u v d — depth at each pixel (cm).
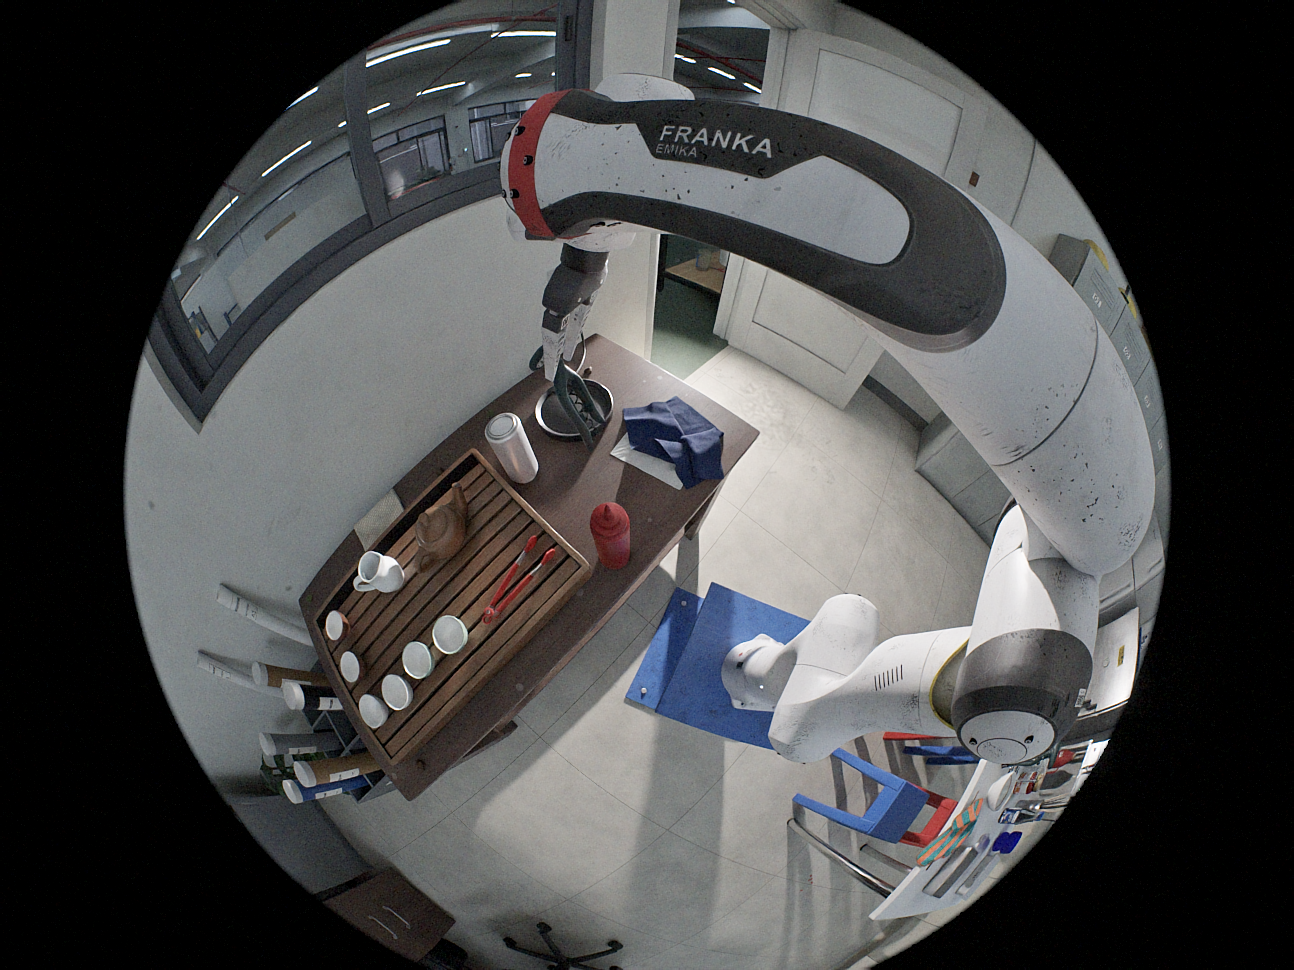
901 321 6.6
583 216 11.2
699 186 7.4
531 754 84.2
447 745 37.6
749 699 54.4
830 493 140.4
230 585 24.3
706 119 5.4
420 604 45.2
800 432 157.0
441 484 56.9
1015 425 6.2
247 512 27.8
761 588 118.3
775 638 68.6
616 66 24.1
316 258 23.4
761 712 60.0
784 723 31.2
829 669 32.3
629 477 64.8
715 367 176.2
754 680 49.5
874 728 21.9
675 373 171.5
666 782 82.2
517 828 66.9
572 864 60.4
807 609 114.4
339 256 26.0
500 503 55.3
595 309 84.8
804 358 160.1
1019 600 8.0
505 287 57.6
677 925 41.2
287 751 22.7
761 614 71.4
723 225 8.1
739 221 7.6
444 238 38.6
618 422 71.4
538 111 7.0
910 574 121.3
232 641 23.4
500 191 41.4
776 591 117.8
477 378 68.5
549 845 64.5
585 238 22.8
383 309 38.5
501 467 64.5
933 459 134.8
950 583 118.4
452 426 70.8
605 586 54.4
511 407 72.5
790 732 29.7
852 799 72.0
